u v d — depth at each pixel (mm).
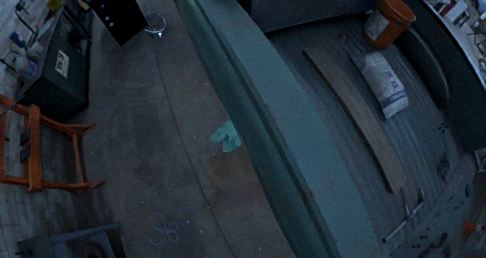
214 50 628
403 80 1001
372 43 1059
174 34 2100
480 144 645
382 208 751
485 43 3217
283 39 1059
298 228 490
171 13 2245
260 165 624
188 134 1701
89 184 1375
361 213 363
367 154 841
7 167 695
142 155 1636
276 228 1448
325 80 951
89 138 1682
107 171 1578
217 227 1451
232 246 1399
